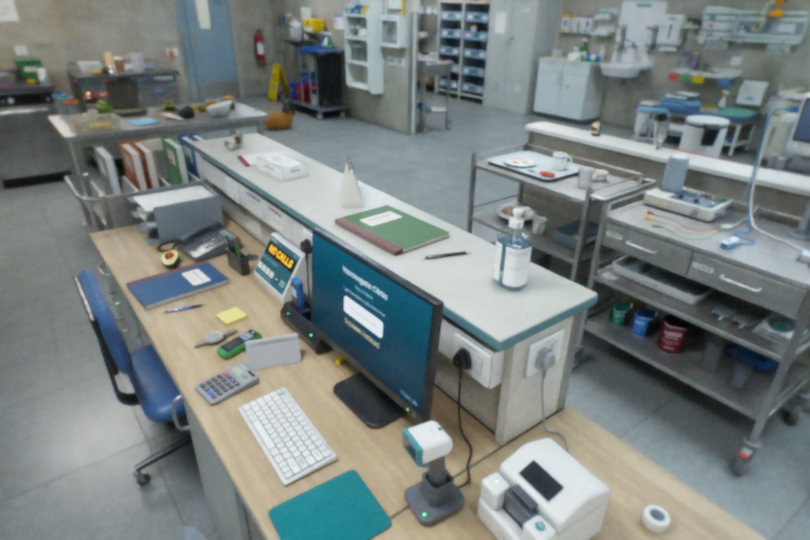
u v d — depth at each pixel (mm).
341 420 1381
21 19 5153
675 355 2441
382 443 1312
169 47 5966
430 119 8237
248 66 9597
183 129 3917
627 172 2899
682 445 2321
